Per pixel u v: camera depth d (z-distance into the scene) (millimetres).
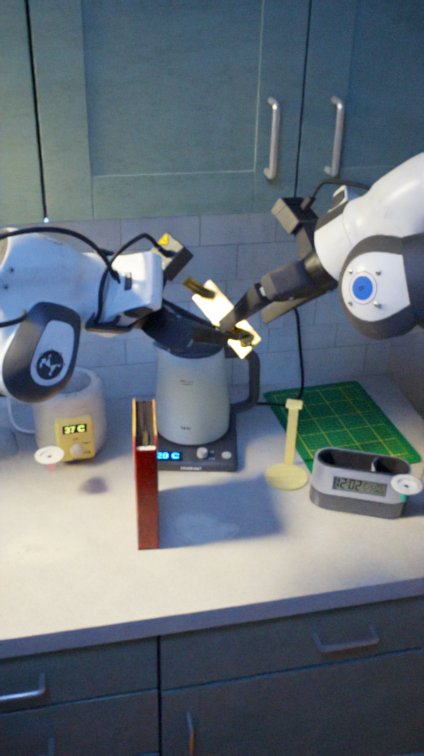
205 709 1242
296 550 1197
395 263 688
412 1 984
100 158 1004
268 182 1068
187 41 952
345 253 826
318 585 1133
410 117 1065
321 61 997
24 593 1105
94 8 911
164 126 1000
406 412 1549
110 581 1130
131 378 1558
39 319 771
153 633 1090
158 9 926
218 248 1450
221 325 985
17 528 1224
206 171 1044
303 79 1005
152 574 1145
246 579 1141
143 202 1045
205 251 1448
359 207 813
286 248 1481
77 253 817
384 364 1676
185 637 1144
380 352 1657
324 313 1575
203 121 1008
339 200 888
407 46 1013
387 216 778
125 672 1156
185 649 1158
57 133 974
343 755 1407
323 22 972
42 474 1346
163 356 1349
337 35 984
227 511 1273
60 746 1217
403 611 1223
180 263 885
